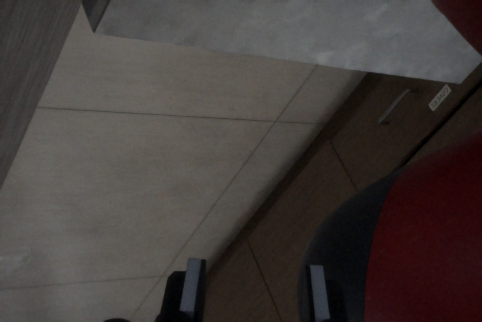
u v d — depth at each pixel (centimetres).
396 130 191.2
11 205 199.5
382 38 75.7
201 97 191.6
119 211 220.0
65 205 208.1
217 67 184.6
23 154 184.9
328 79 204.8
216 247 259.4
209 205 235.4
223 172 223.2
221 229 250.5
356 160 202.6
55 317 258.1
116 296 261.8
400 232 37.3
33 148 184.5
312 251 41.3
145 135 195.9
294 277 222.7
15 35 53.3
